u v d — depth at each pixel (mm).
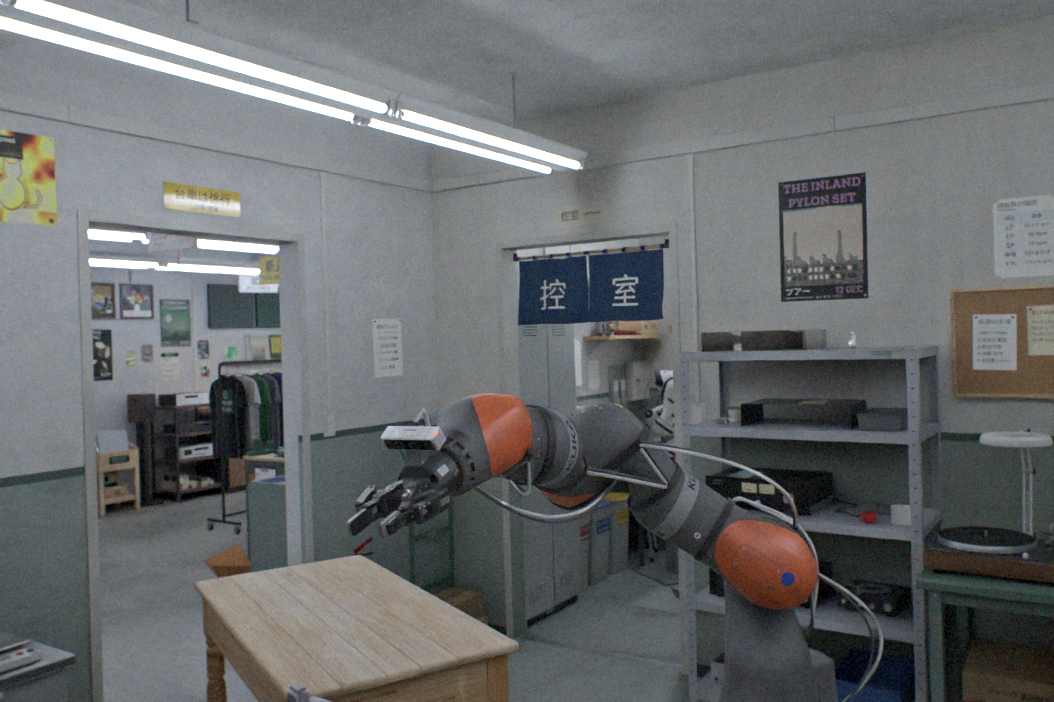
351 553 4230
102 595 5596
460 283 4694
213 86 3632
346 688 2060
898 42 3422
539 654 4324
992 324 3284
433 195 4785
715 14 3065
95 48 2223
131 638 4744
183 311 9485
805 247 3681
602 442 1648
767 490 3400
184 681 4108
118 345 8855
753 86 3792
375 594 2800
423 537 4402
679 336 3996
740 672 1690
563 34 3222
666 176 4025
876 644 3556
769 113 3756
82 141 3161
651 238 6854
